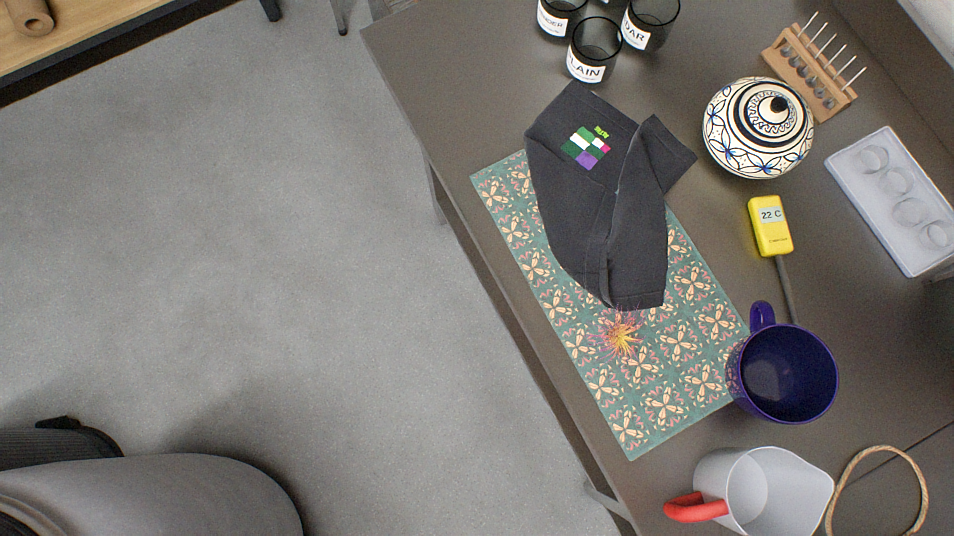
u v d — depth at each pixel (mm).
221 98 1957
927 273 877
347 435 1703
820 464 816
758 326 831
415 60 967
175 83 1972
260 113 1943
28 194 1885
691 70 958
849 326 860
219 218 1860
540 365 1524
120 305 1798
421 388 1732
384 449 1693
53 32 1713
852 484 810
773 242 867
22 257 1837
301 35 2009
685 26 977
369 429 1707
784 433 826
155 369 1753
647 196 887
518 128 938
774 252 866
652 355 852
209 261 1828
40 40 1708
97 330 1781
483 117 943
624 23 939
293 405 1724
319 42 2002
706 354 851
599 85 954
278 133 1926
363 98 1952
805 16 979
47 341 1775
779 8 983
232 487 1276
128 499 943
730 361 793
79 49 1751
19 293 1810
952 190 906
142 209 1870
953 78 860
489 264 890
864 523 798
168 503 1013
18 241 1849
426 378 1739
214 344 1768
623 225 862
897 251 881
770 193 908
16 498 830
